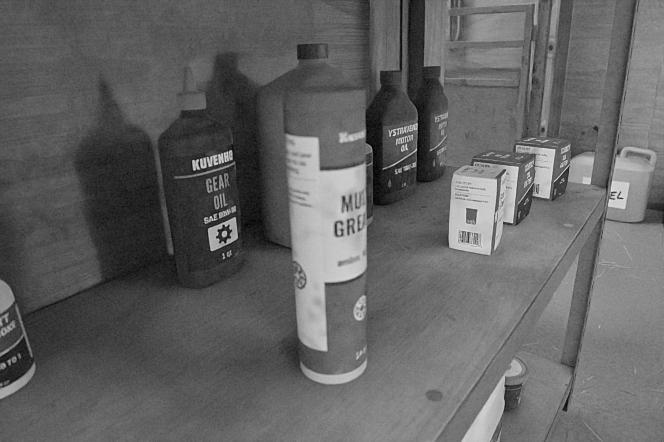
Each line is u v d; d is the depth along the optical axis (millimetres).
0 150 467
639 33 2116
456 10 2225
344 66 895
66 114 512
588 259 964
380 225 739
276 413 362
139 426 351
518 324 470
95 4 514
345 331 376
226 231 562
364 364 406
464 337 449
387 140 786
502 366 446
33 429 348
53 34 485
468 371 401
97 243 570
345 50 888
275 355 432
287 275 585
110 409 369
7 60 456
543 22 2057
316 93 310
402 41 1033
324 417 356
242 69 700
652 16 2065
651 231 2040
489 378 414
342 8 858
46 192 511
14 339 381
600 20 2195
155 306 522
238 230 583
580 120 2381
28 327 485
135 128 582
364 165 348
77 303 532
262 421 354
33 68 477
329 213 339
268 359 426
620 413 1039
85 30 511
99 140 548
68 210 534
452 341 444
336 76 631
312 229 345
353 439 335
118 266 598
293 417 357
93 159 547
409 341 446
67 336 468
